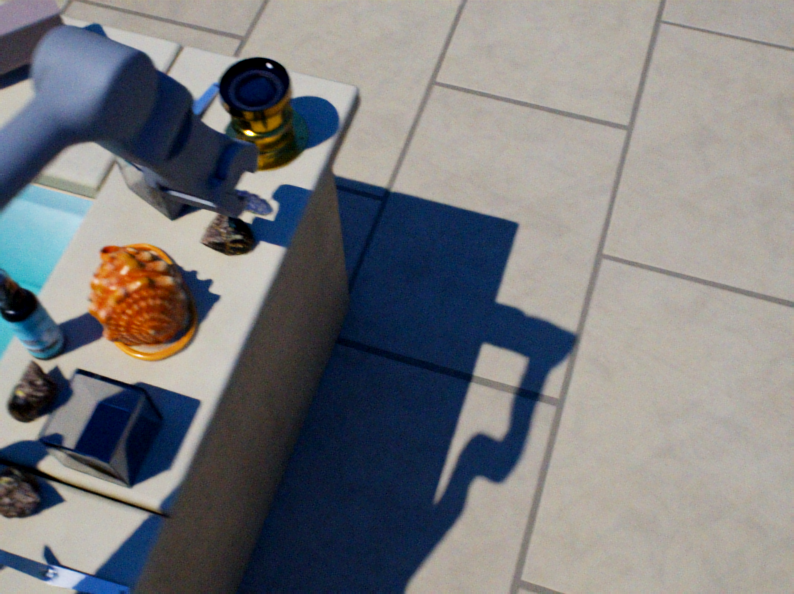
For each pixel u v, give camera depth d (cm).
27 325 94.3
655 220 171.8
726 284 165.1
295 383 139.9
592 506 145.5
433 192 175.5
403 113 185.2
